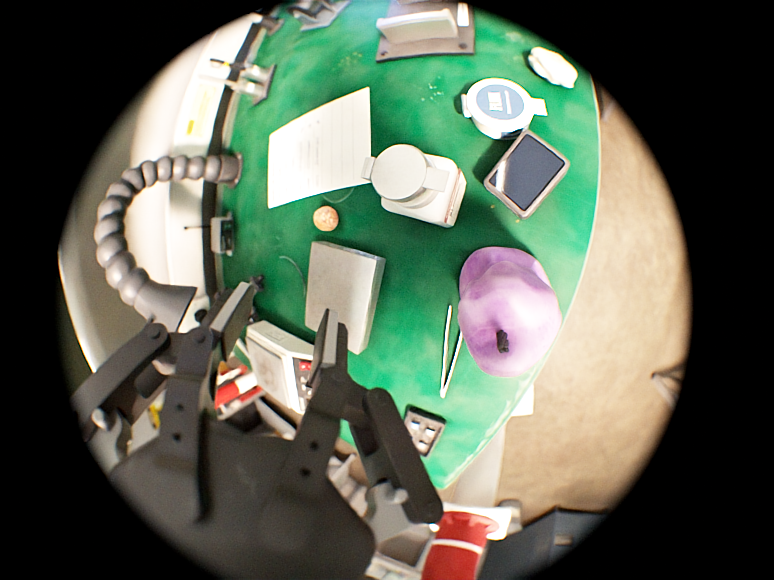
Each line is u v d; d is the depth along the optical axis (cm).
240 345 51.8
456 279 21.9
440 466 30.3
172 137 26.8
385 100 18.8
